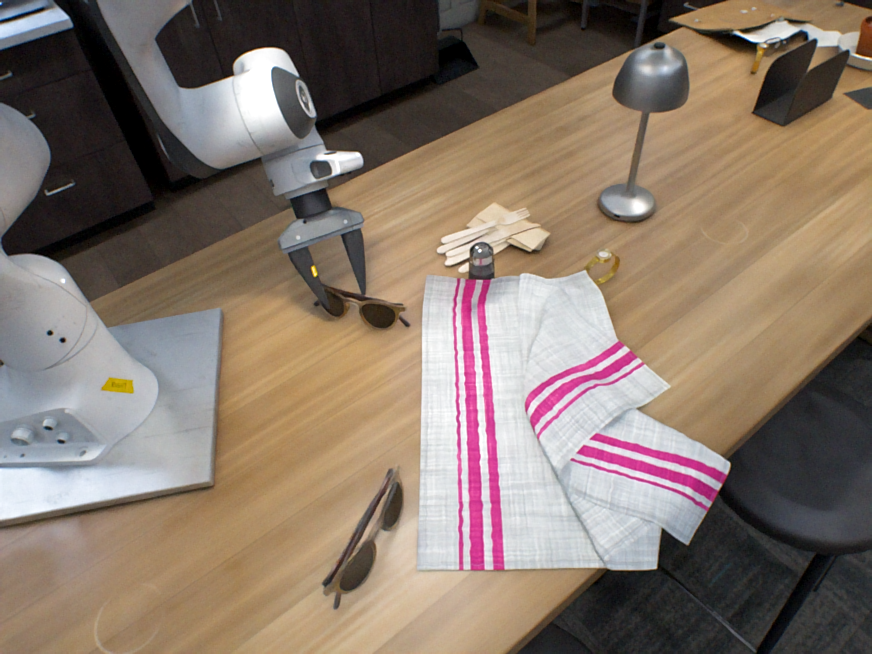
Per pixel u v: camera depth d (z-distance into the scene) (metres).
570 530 0.673
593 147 1.182
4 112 0.575
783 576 1.504
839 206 1.022
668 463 0.718
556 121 1.254
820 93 1.212
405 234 1.036
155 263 2.452
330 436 0.775
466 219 1.054
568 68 3.378
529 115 1.276
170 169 2.615
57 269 0.654
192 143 0.697
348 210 0.856
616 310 0.892
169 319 0.910
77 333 0.676
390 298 0.935
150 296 0.969
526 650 0.831
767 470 0.988
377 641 0.609
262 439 0.777
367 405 0.803
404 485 0.723
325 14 2.643
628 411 0.761
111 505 0.724
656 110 0.863
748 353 0.825
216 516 0.709
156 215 2.672
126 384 0.759
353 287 0.956
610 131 1.217
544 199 1.080
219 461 0.759
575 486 0.698
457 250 0.989
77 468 0.745
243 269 1.000
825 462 0.991
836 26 1.489
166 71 0.651
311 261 0.855
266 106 0.686
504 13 3.653
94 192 2.403
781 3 1.599
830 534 0.921
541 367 0.805
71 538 0.700
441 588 0.640
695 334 0.853
